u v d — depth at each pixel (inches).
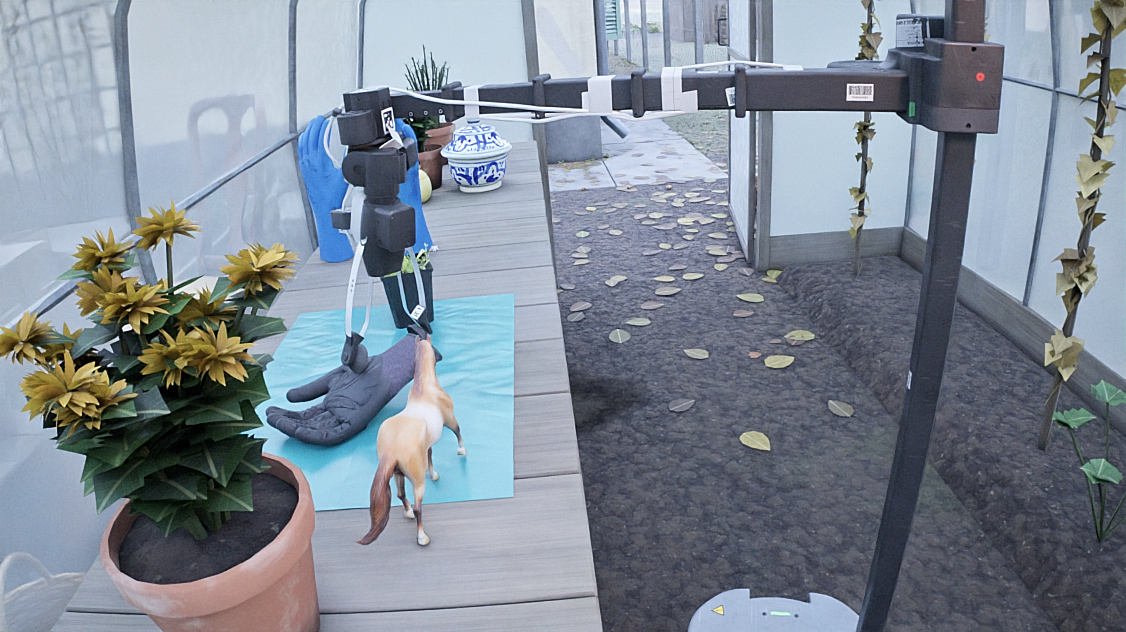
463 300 50.38
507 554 26.96
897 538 37.19
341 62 94.13
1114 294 71.42
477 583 25.63
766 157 116.05
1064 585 51.23
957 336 89.61
